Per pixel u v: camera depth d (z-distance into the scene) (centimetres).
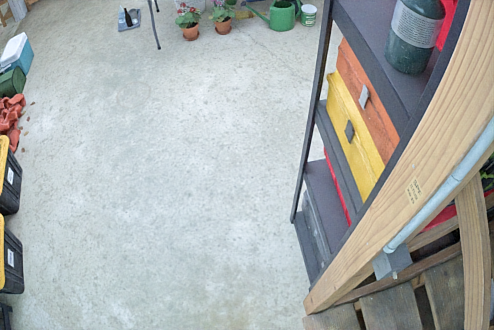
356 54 73.6
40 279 185.8
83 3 340.4
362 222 74.7
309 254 183.8
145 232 202.6
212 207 209.7
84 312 176.6
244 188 215.3
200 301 181.3
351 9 74.1
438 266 127.5
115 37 297.8
